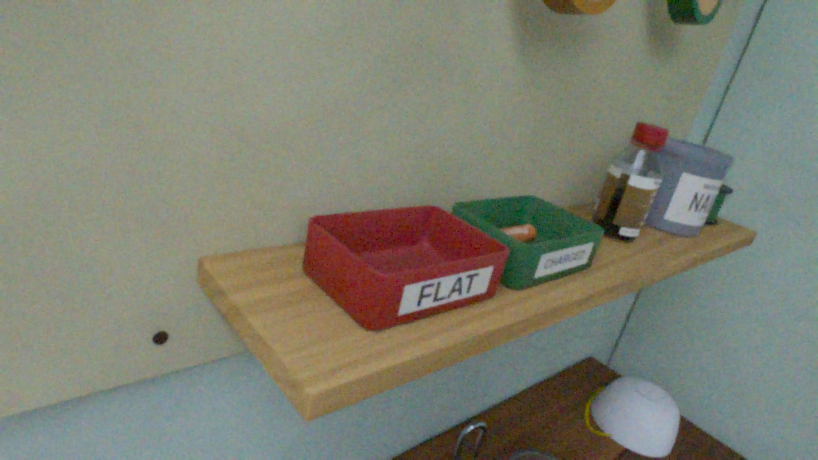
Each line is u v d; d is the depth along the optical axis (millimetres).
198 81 260
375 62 324
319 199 343
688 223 548
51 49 216
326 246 284
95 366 291
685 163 528
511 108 431
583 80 481
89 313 275
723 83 754
